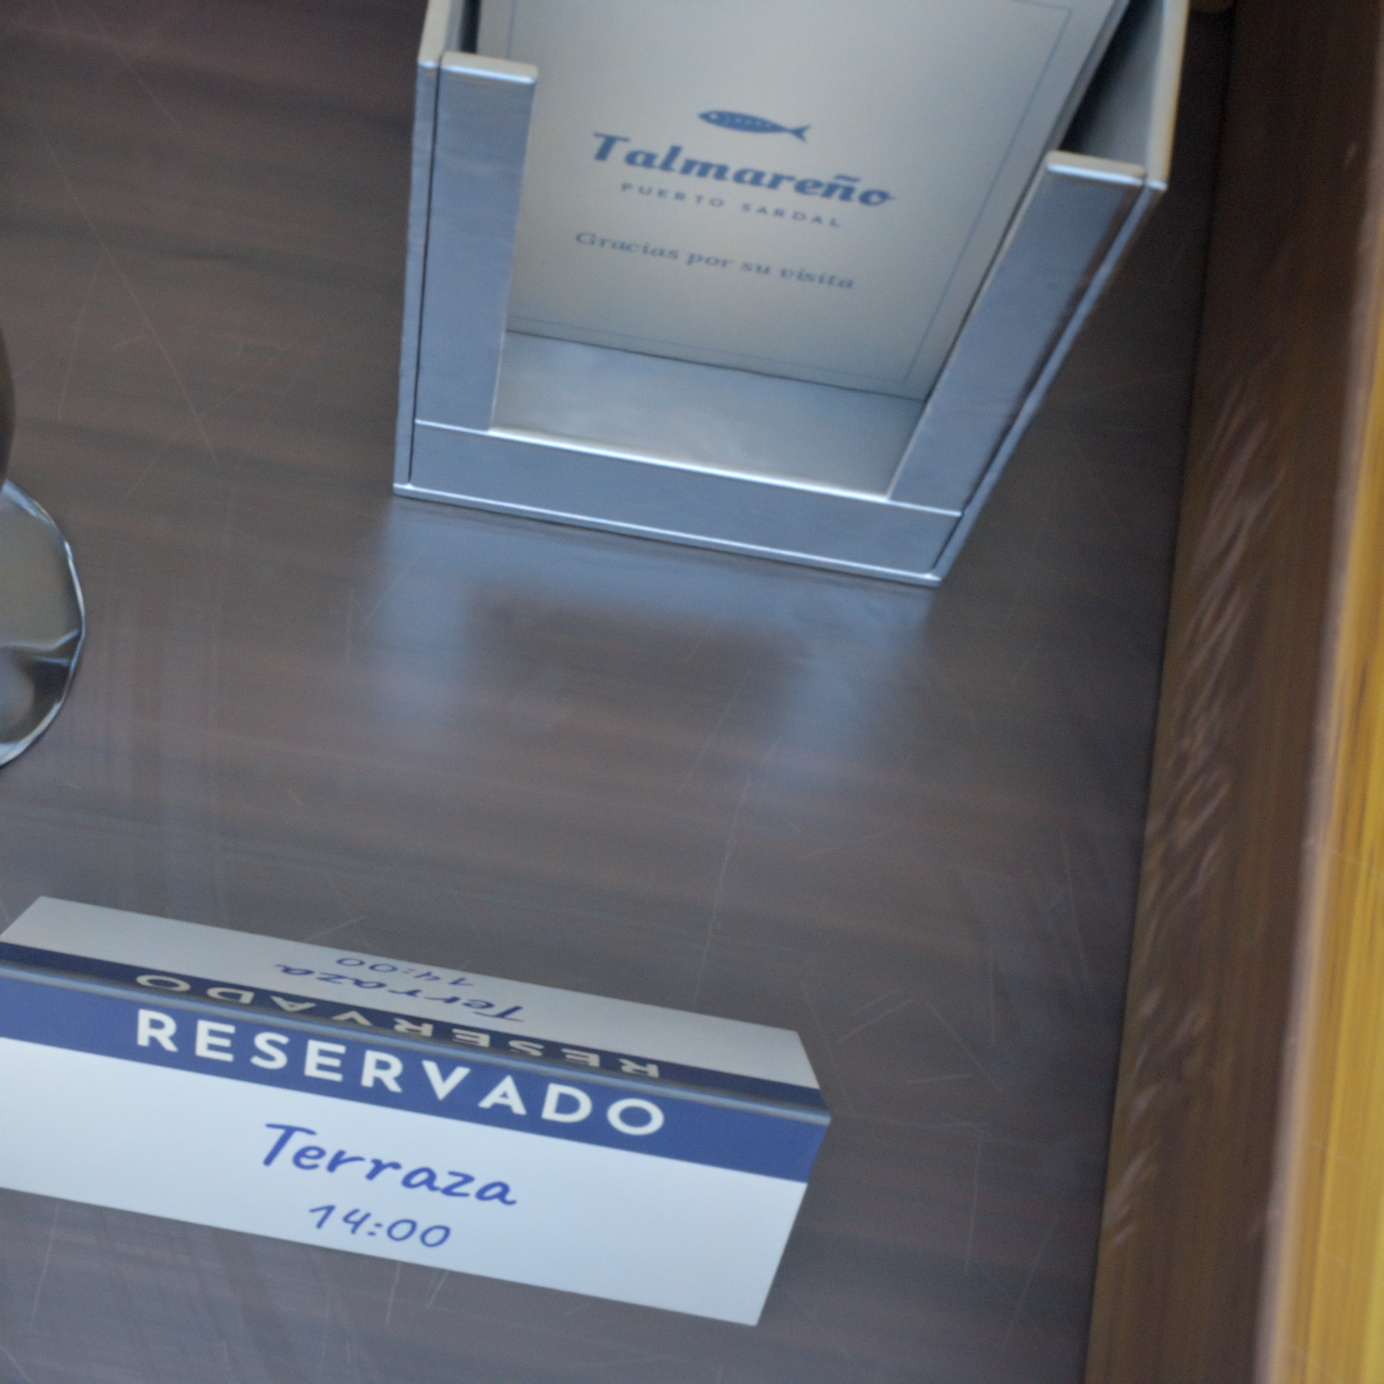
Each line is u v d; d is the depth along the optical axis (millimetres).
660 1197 419
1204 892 414
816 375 475
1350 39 416
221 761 464
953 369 399
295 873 459
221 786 463
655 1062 413
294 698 467
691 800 463
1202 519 456
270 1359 438
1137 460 479
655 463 446
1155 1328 400
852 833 461
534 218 442
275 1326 440
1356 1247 353
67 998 406
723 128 408
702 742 465
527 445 448
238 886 458
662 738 465
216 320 485
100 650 469
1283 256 433
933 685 468
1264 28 473
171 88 496
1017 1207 445
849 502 446
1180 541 468
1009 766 464
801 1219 445
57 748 464
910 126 399
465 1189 425
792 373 476
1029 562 474
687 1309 439
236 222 489
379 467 478
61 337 484
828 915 458
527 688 467
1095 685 468
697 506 458
